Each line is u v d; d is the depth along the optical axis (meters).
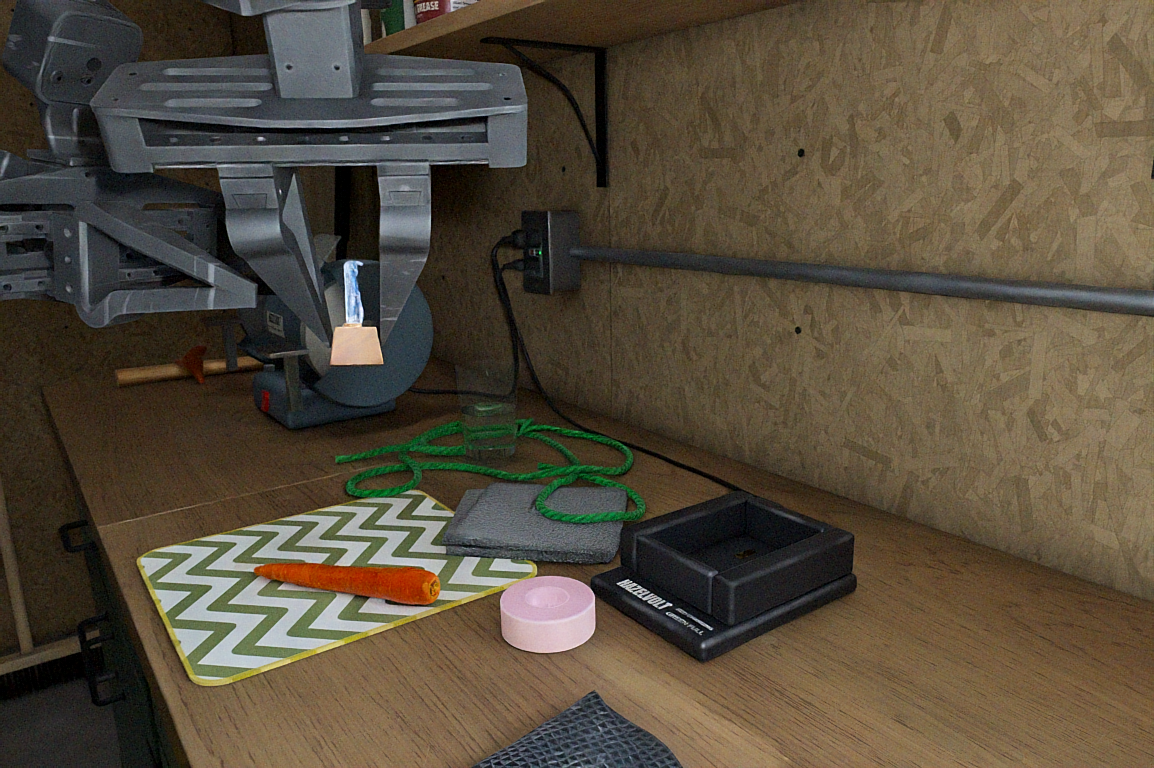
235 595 0.661
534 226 1.147
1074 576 0.670
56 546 2.334
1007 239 0.679
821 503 0.832
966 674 0.541
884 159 0.758
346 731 0.498
